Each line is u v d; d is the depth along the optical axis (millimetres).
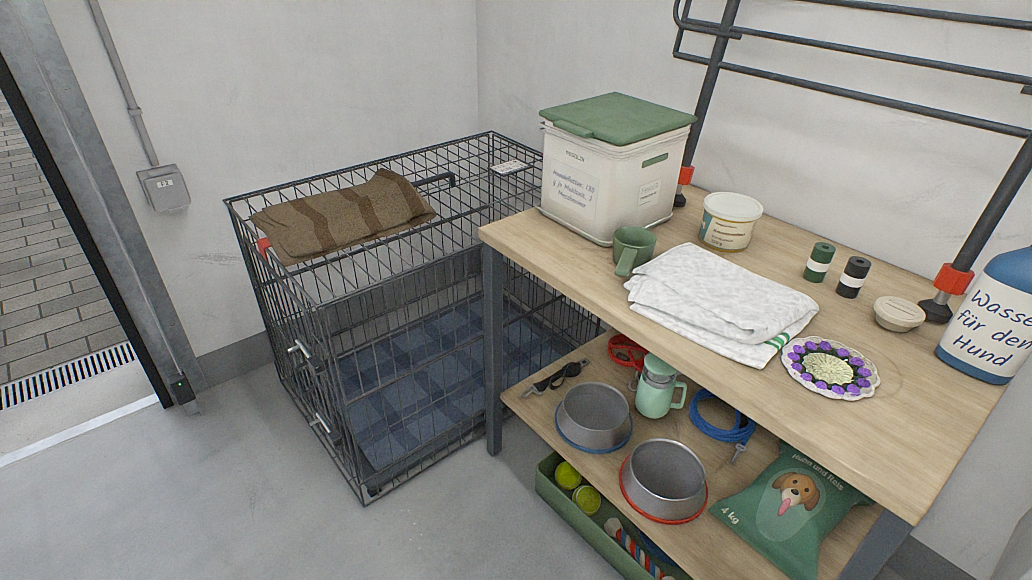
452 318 1823
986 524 997
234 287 1493
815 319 824
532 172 1646
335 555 1187
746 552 982
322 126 1446
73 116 1105
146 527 1232
